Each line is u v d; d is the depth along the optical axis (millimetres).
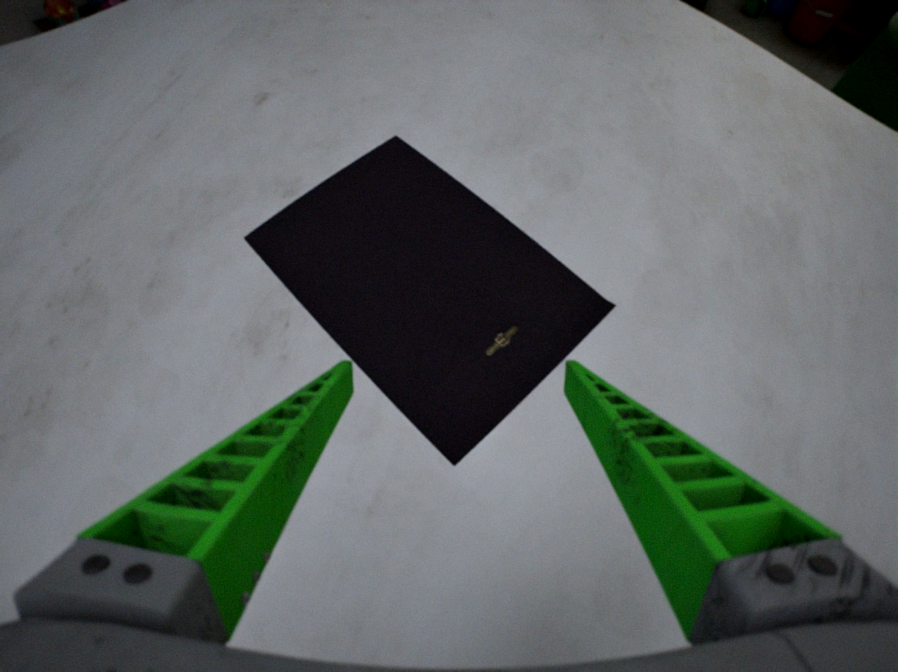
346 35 472
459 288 333
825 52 2161
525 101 423
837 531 262
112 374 300
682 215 370
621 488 111
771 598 53
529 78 439
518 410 299
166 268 338
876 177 417
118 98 438
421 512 272
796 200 389
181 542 76
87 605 52
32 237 353
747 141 420
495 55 456
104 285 331
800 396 305
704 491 85
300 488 115
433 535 266
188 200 367
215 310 323
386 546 263
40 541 246
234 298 328
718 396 305
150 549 77
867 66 1221
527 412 298
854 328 331
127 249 346
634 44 484
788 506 74
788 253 360
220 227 354
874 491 273
